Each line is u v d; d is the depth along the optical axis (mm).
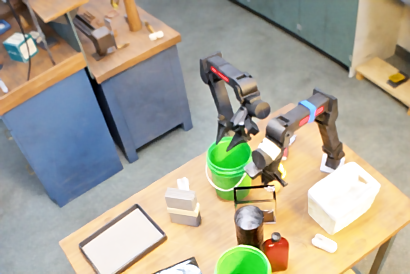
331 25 3034
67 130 2625
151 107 2869
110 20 2541
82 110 2580
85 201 3049
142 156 3165
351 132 2965
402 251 2466
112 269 1699
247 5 3780
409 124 2924
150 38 2518
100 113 2670
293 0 3210
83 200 3057
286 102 3206
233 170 1598
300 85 3279
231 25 3838
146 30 2612
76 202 3060
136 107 2801
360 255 1559
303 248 1613
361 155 2852
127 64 2497
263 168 1402
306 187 1742
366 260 2480
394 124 2944
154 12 4180
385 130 2929
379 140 2892
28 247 2943
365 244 1577
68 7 2040
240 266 1522
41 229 2998
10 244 2985
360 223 1623
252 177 1394
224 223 1723
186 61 3652
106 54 2527
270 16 3601
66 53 2392
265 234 1669
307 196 1721
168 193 1626
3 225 3084
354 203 1503
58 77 2313
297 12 3267
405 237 2506
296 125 1311
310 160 1806
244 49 3616
